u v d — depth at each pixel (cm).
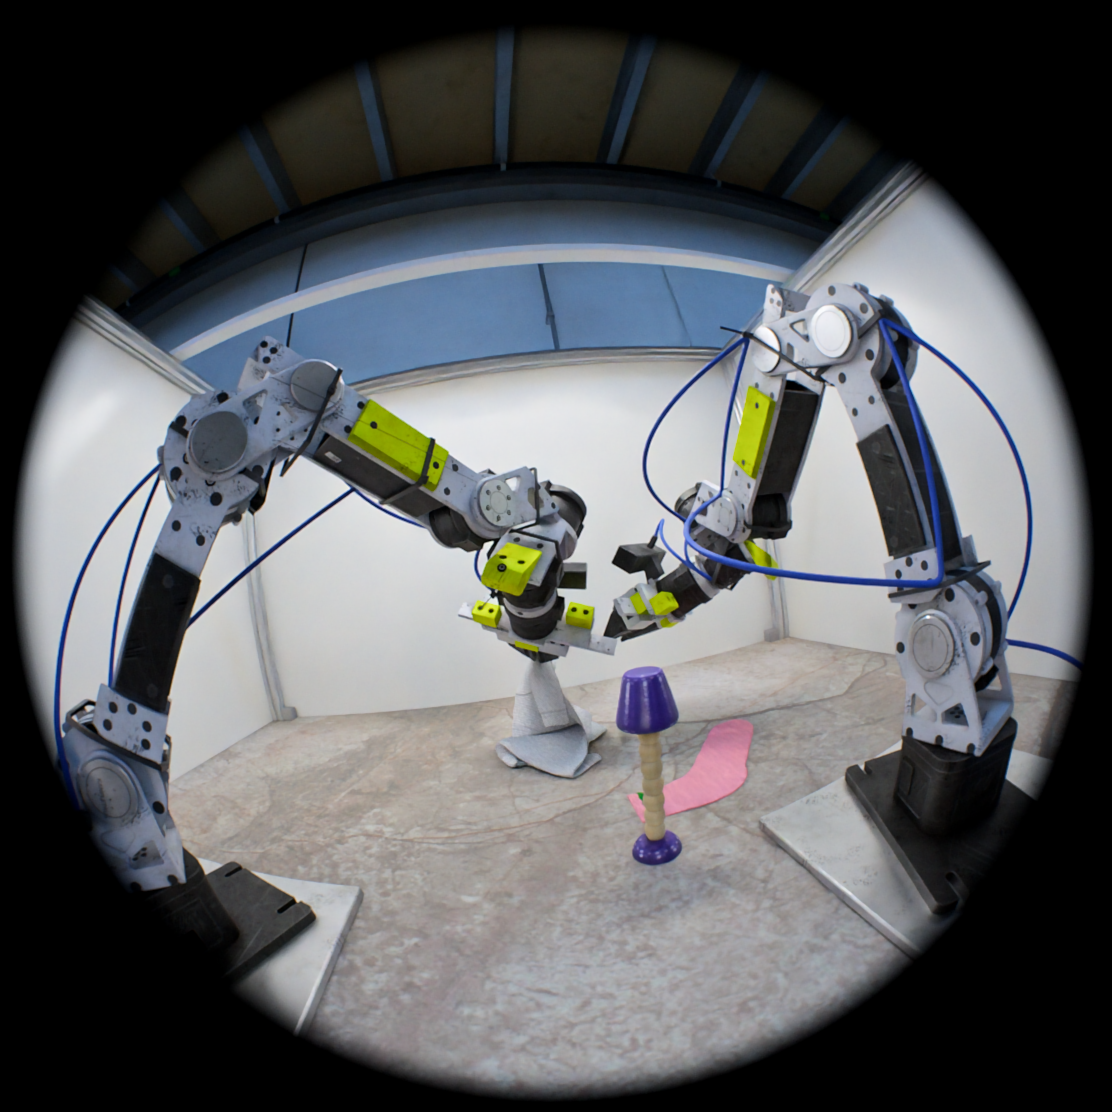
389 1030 10.6
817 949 12.7
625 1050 9.5
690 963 15.5
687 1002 12.2
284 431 23.4
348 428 27.9
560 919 22.3
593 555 91.5
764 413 33.9
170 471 17.6
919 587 18.5
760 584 95.4
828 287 21.9
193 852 24.2
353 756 58.9
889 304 20.2
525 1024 12.2
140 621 15.1
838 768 32.6
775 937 15.3
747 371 90.7
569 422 92.3
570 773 46.4
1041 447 22.6
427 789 46.9
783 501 41.3
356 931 19.8
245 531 80.6
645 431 94.0
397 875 28.3
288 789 44.9
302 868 27.2
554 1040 10.8
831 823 23.6
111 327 28.5
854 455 62.4
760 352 31.4
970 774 14.2
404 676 86.2
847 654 66.6
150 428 46.1
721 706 60.4
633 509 92.8
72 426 26.3
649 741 28.6
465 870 29.5
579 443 92.3
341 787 47.0
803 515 81.9
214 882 19.0
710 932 17.9
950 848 12.9
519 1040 10.9
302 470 85.6
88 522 31.6
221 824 31.8
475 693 87.6
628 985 14.7
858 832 20.9
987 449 32.4
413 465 31.5
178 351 47.1
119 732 12.3
